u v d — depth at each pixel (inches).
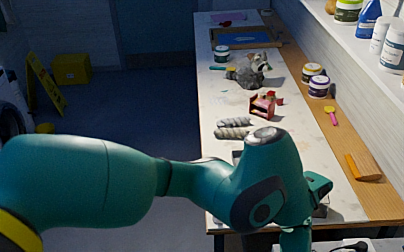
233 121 67.84
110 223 16.50
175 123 135.39
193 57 172.01
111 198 15.63
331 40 76.41
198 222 96.42
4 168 13.93
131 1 154.71
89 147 15.59
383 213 50.35
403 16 50.12
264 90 79.98
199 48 100.98
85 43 166.06
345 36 55.24
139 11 157.50
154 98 151.40
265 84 82.19
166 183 22.52
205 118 72.00
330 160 59.91
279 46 98.49
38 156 14.18
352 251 41.67
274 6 126.85
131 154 16.87
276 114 71.92
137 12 157.75
